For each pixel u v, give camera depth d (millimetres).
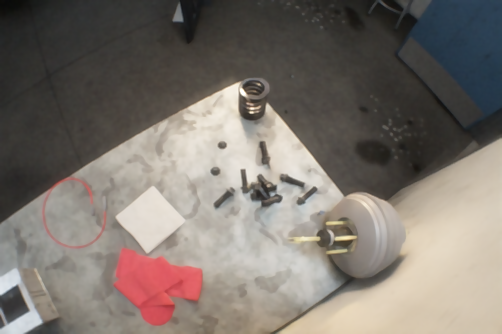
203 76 1910
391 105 1939
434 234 603
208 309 663
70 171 1638
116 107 1799
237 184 770
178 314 654
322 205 766
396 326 357
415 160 1810
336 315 549
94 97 1817
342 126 1849
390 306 432
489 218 448
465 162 1034
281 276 701
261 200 760
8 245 663
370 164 1776
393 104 1944
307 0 2265
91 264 674
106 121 1762
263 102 755
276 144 813
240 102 763
